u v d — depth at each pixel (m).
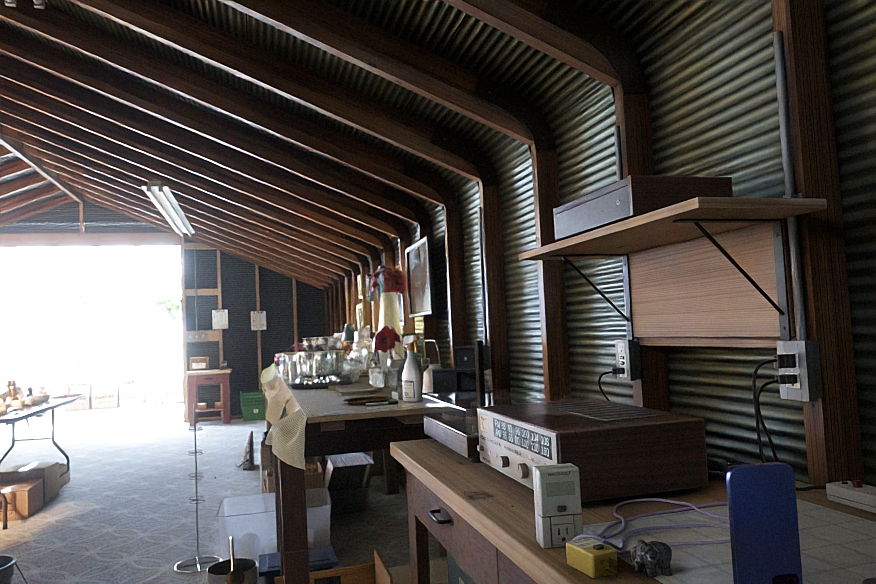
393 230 4.806
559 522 0.963
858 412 1.271
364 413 2.347
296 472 2.408
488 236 3.047
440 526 1.559
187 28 2.744
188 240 9.702
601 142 2.180
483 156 3.061
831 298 1.273
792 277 1.282
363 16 2.314
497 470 1.495
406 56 2.356
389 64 2.337
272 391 4.714
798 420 1.417
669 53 1.792
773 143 1.467
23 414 4.424
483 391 2.771
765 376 1.510
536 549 0.958
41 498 4.848
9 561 2.914
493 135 2.891
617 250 1.740
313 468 3.956
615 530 1.024
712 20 1.624
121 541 3.909
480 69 2.393
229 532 3.991
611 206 1.411
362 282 6.562
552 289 2.449
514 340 2.966
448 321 3.990
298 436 2.300
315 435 2.538
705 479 1.222
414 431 2.646
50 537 4.058
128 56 3.245
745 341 1.439
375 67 2.322
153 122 4.405
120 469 6.149
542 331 2.458
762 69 1.490
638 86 1.893
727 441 1.640
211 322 9.711
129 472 5.986
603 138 2.179
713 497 1.190
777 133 1.452
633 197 1.335
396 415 2.378
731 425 1.625
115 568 3.444
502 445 1.400
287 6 2.251
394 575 3.152
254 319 9.788
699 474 1.219
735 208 1.145
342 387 3.177
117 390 12.020
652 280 1.728
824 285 1.271
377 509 4.355
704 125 1.686
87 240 9.248
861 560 0.854
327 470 4.531
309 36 2.265
